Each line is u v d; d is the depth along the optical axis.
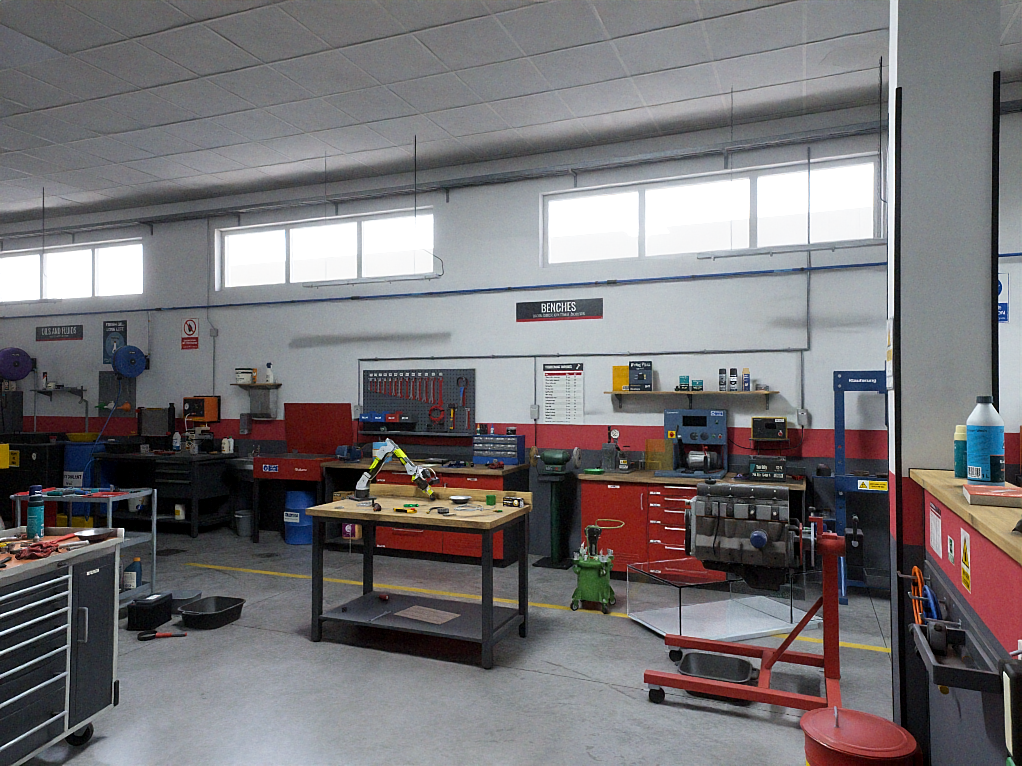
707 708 3.630
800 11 4.501
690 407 6.436
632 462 6.363
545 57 5.066
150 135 6.639
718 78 5.408
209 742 3.300
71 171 7.722
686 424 6.338
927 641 1.811
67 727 3.106
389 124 6.312
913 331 2.563
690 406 6.435
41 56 5.123
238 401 8.497
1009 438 5.545
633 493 5.975
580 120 6.216
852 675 4.075
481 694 3.784
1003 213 5.577
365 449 7.803
